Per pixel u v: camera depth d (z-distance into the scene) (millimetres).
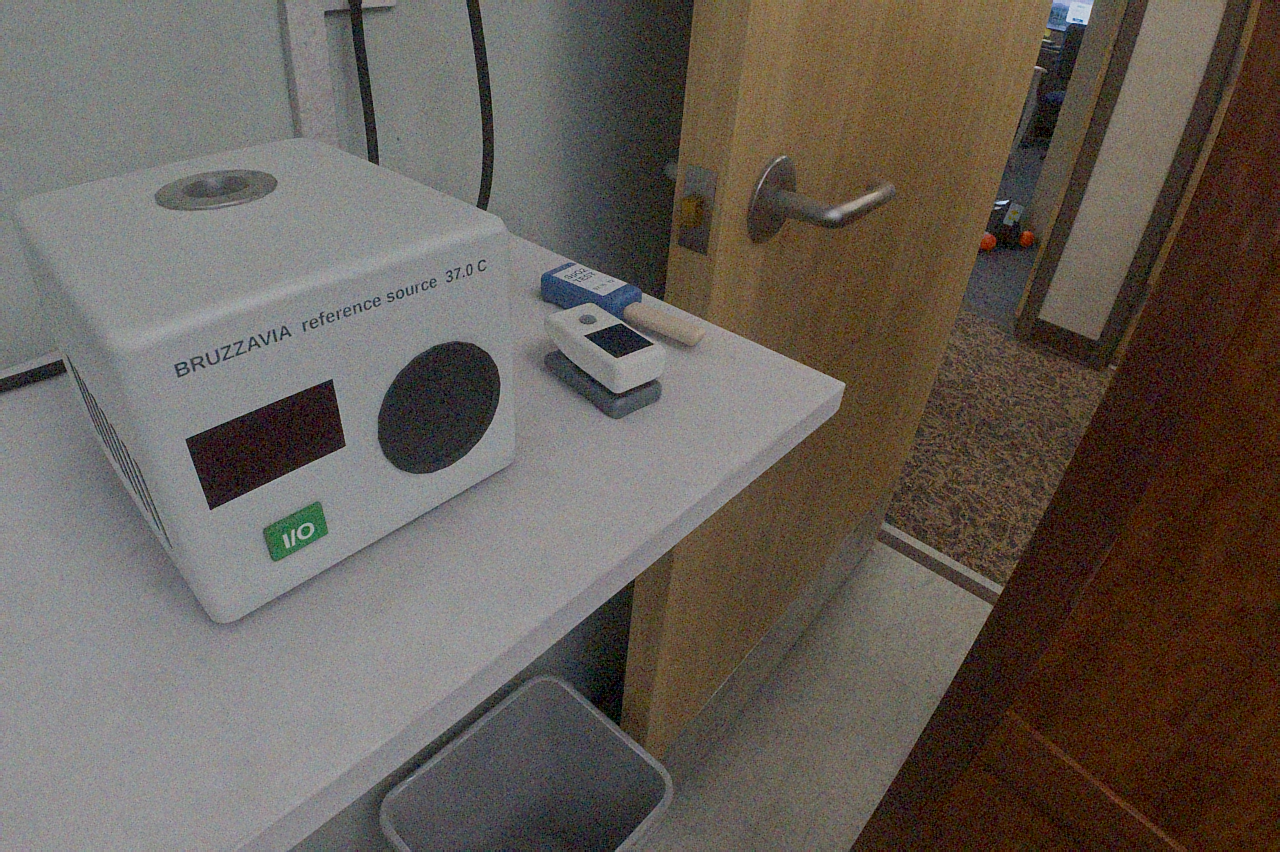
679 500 295
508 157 560
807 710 1264
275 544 220
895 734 1230
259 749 194
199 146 386
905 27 608
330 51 419
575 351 345
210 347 180
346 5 408
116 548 251
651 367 337
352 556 258
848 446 1052
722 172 482
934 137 790
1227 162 304
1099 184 2181
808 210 515
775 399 364
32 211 229
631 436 330
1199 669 385
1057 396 2233
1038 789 498
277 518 219
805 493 971
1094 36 2921
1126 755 439
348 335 211
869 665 1351
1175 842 419
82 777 179
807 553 1131
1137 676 420
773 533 928
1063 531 431
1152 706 416
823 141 571
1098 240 2248
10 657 207
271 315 190
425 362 237
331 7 402
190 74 365
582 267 441
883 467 1334
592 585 257
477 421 270
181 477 189
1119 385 379
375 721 206
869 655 1371
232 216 230
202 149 388
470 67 499
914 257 918
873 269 804
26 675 203
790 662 1348
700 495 299
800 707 1269
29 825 165
